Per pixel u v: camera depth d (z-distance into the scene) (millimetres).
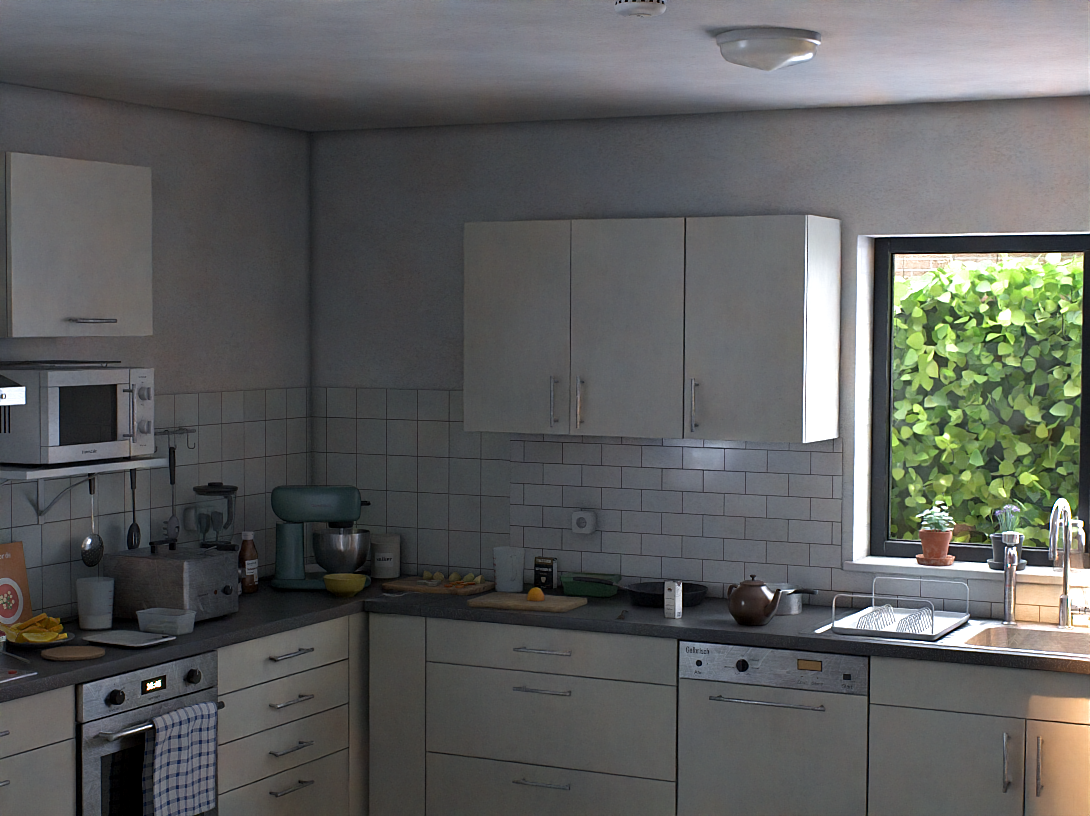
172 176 6313
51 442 5225
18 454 5265
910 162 6023
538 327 6247
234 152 6616
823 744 5618
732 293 5937
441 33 4577
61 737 5021
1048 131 5826
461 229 6761
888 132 6051
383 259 6912
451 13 4276
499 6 4177
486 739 6128
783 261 5858
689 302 6003
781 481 6257
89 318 5417
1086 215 5786
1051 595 5877
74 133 5877
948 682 5439
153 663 5308
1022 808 5360
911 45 4738
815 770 5633
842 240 6134
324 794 6159
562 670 5993
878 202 6075
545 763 6035
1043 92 5698
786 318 5861
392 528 6936
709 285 5970
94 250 5428
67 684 4991
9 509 5656
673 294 6027
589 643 5947
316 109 6263
